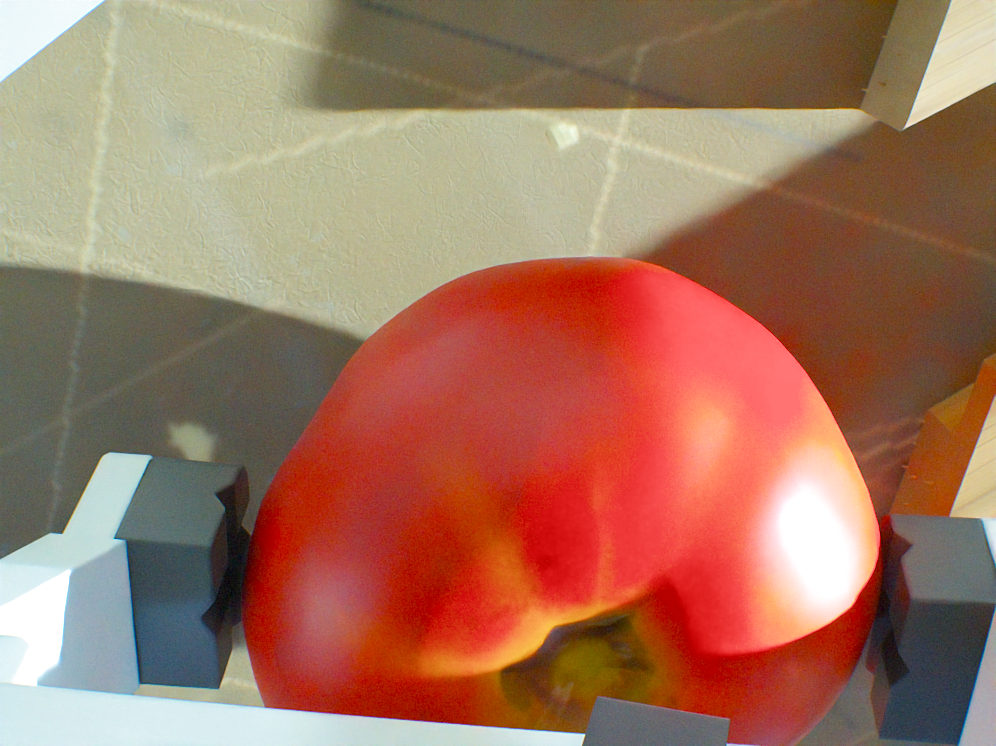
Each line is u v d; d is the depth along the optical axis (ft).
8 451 0.623
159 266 0.606
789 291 0.632
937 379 0.650
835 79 0.608
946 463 0.626
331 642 0.476
